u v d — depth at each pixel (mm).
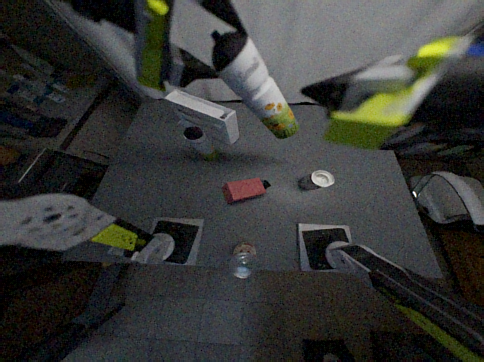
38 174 564
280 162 555
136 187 511
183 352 942
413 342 957
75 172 677
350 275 1116
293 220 468
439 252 1183
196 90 640
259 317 1014
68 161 648
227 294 1065
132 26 109
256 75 172
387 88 86
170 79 169
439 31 388
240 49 148
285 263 420
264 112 227
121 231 192
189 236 419
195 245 423
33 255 847
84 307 871
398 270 228
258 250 433
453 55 70
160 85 191
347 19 380
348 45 439
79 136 850
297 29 398
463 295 1034
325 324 1000
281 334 979
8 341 591
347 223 465
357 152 575
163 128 619
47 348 804
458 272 1053
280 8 366
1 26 769
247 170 540
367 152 575
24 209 102
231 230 455
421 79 81
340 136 83
